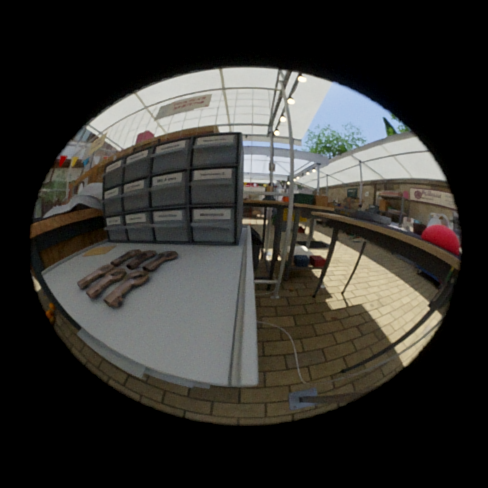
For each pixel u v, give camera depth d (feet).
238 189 0.589
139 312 0.214
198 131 1.705
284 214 4.654
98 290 0.214
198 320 0.227
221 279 0.390
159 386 0.561
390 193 5.442
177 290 0.319
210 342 0.176
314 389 0.614
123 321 0.172
